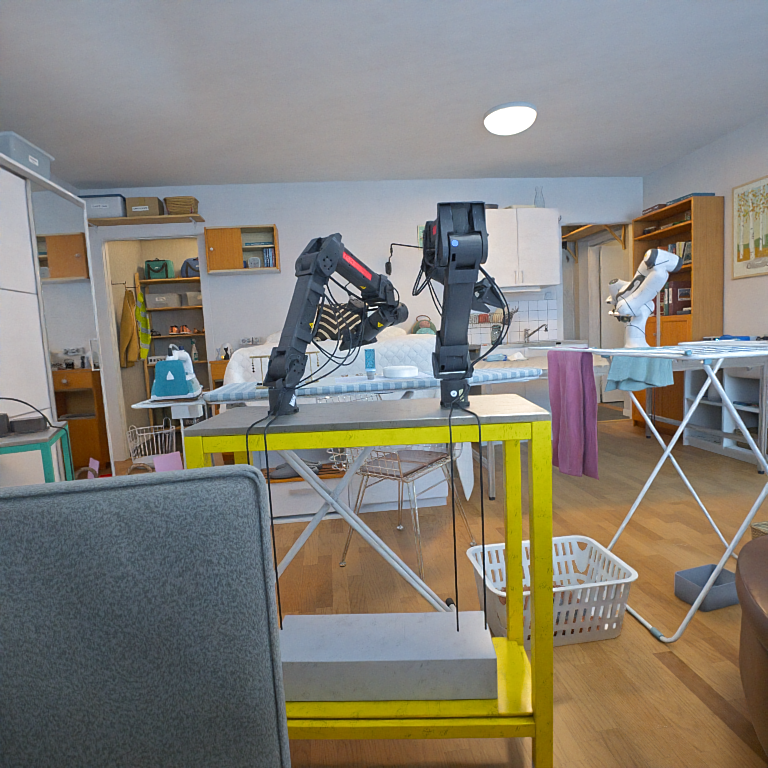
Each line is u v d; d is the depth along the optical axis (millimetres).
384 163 4124
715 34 2426
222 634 518
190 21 2142
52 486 495
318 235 4559
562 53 2566
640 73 2803
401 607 1842
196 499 516
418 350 2708
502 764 1135
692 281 3906
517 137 3700
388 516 2791
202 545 513
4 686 470
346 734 1025
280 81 2709
